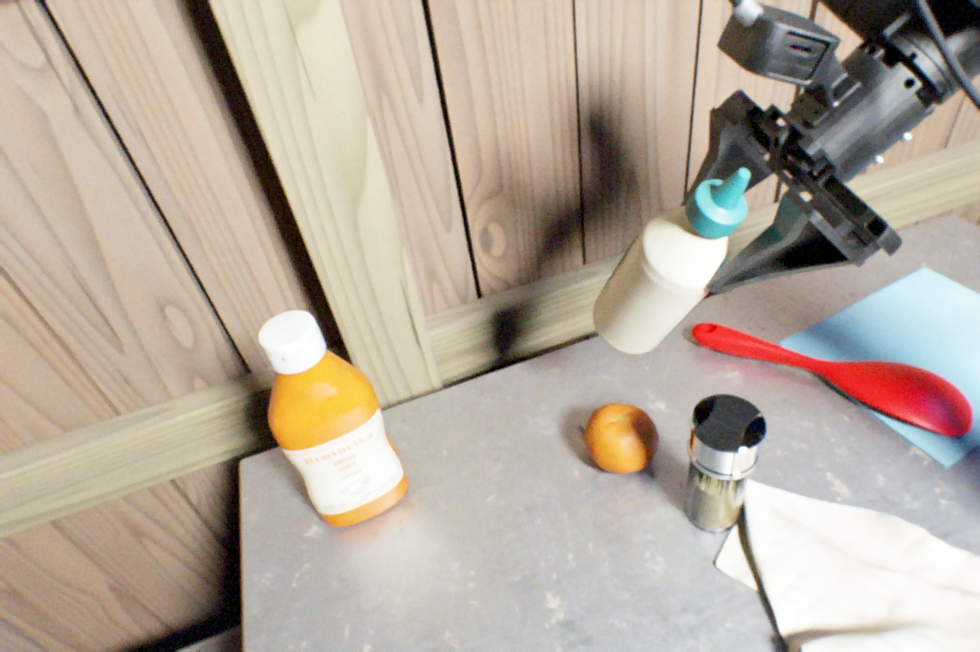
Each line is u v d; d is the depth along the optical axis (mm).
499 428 592
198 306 648
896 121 336
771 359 600
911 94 327
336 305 599
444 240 701
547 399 612
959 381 560
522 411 605
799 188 386
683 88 687
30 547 767
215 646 751
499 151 659
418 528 522
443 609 467
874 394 539
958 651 379
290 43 451
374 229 564
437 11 555
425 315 757
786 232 344
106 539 802
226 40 437
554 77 630
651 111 691
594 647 433
